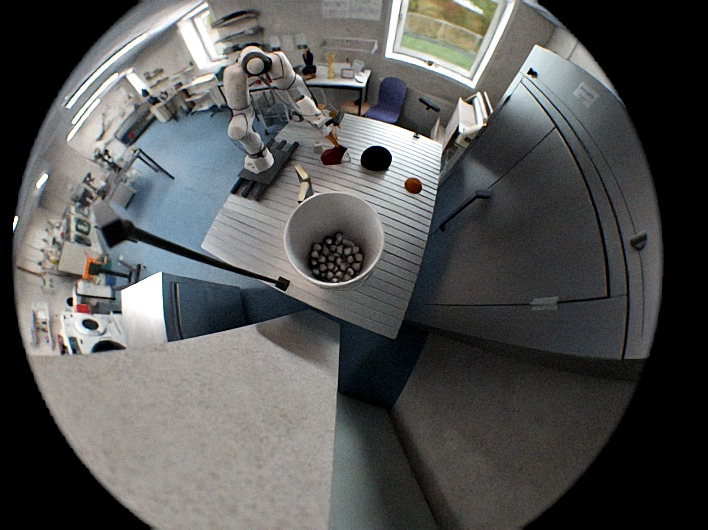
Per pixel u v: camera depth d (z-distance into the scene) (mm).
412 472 527
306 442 163
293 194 934
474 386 656
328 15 801
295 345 538
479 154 637
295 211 499
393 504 300
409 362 1453
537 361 282
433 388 972
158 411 85
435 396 900
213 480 55
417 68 1172
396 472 527
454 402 715
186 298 848
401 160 990
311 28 999
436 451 557
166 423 80
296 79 521
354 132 1064
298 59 1492
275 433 158
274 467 104
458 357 921
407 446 774
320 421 222
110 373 69
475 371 715
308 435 179
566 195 164
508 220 367
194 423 105
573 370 160
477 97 1066
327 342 755
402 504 295
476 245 510
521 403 343
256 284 1668
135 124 2689
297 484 91
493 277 373
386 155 874
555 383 247
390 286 800
